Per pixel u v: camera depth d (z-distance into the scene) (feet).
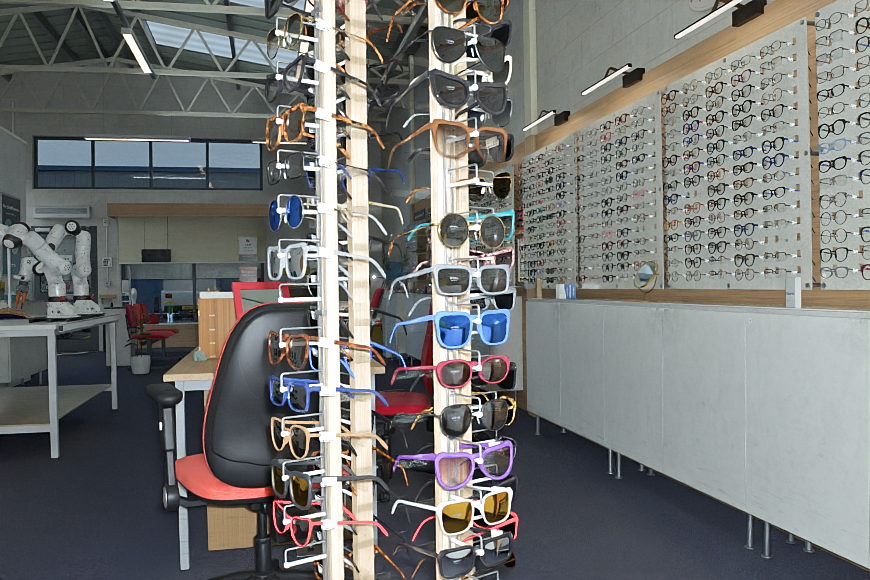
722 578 8.184
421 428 17.337
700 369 9.845
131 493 11.987
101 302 39.975
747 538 9.111
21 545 9.480
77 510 11.042
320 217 3.542
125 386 25.372
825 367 7.572
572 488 12.025
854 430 7.183
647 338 11.235
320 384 3.558
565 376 14.392
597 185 14.200
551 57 17.515
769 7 9.740
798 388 7.978
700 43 11.361
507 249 4.002
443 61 3.217
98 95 38.125
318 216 3.576
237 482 6.377
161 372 29.572
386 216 42.049
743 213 9.814
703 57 11.294
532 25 18.455
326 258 3.530
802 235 8.708
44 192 39.401
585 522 10.283
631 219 12.654
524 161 18.195
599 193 14.121
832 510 7.476
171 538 9.798
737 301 10.603
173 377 8.492
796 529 8.011
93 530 10.114
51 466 13.831
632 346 11.708
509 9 20.439
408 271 33.375
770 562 8.606
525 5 18.674
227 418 6.273
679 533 9.727
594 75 15.241
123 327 32.346
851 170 7.922
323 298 3.545
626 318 11.892
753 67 9.521
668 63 12.298
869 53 7.616
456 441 3.485
